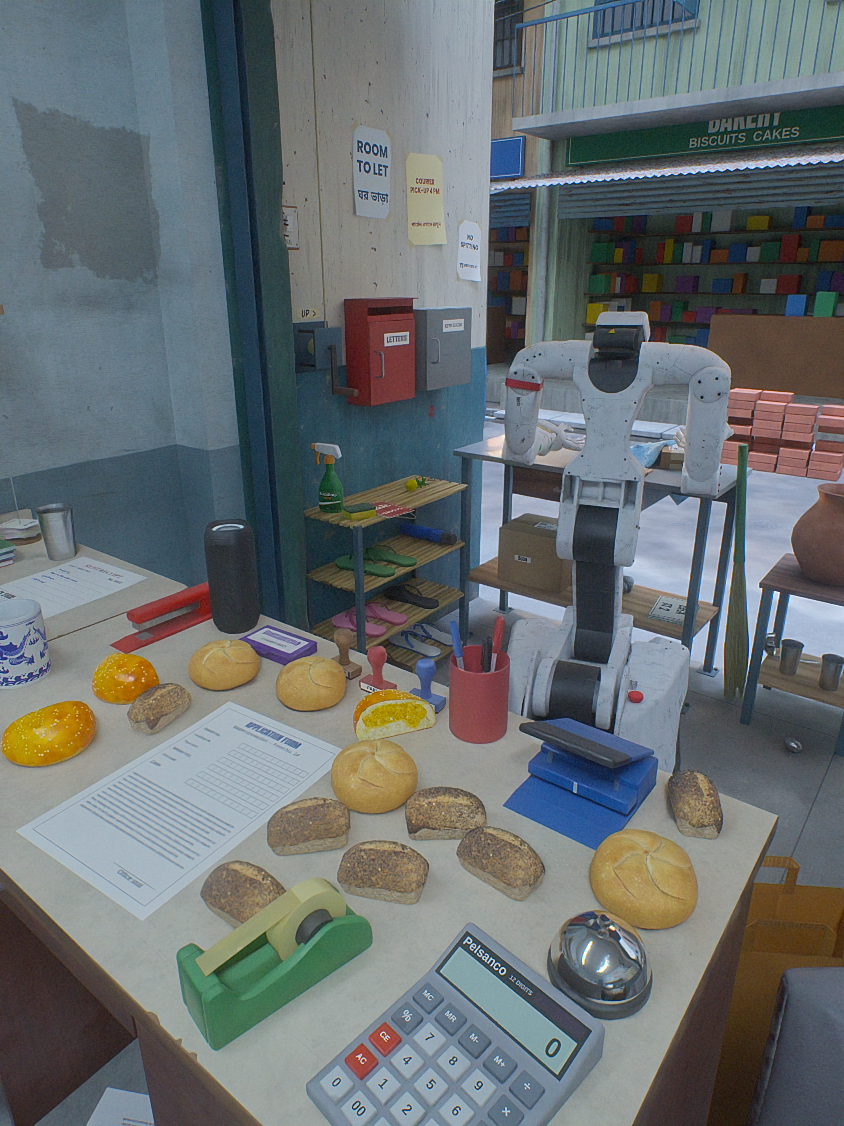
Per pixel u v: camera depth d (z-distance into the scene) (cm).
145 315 187.0
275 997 58.0
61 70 159.8
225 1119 62.4
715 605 274.5
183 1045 56.2
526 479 270.8
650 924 64.8
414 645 289.7
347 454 258.5
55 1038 132.6
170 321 188.9
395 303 246.8
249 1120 51.8
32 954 125.2
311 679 99.1
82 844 76.0
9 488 169.6
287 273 202.4
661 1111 65.3
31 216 161.2
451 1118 49.5
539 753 85.8
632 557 193.6
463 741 92.8
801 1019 78.6
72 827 78.4
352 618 258.2
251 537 117.7
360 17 222.7
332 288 236.8
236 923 65.2
